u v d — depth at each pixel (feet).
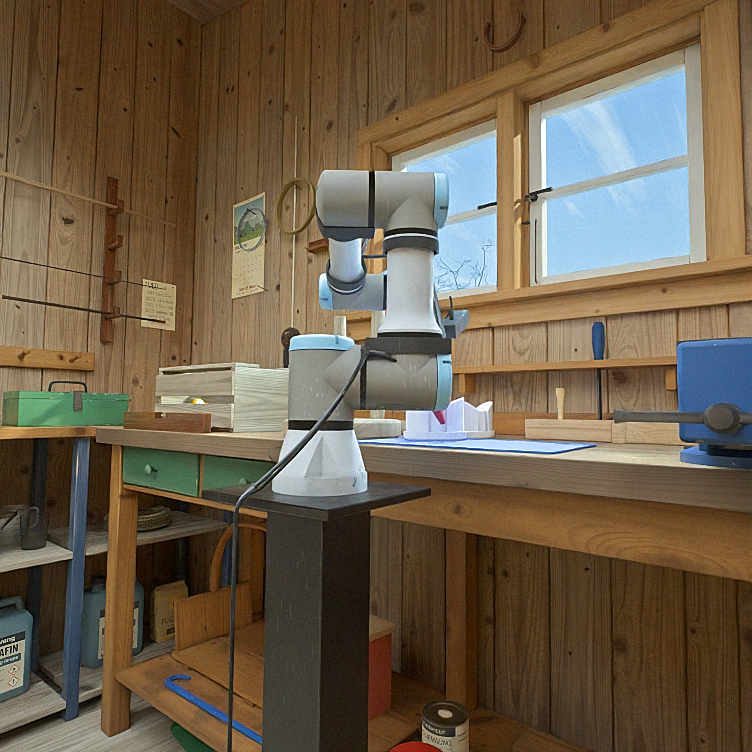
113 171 7.056
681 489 2.026
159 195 7.545
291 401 2.306
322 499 2.081
